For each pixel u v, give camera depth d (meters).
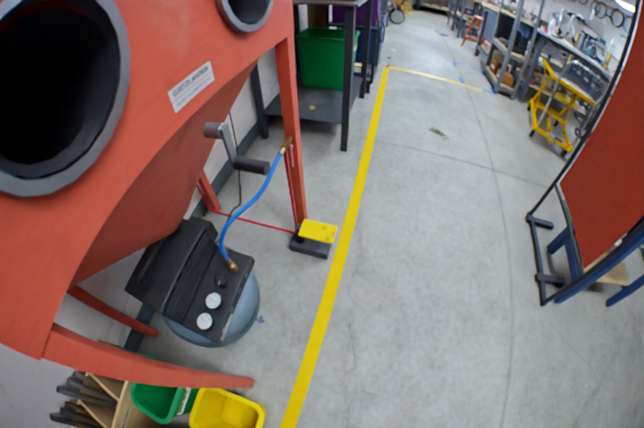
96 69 0.166
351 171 1.442
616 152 0.523
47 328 0.119
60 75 0.155
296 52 1.759
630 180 0.442
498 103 2.072
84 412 0.402
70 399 0.389
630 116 0.412
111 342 0.666
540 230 1.170
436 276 1.053
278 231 1.207
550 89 2.068
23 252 0.102
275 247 1.156
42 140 0.185
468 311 0.941
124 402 0.468
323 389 0.785
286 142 0.729
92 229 0.184
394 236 1.184
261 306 0.987
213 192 1.194
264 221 1.242
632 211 0.424
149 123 0.237
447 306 0.964
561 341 0.763
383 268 1.088
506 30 2.078
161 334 0.876
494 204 1.293
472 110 1.926
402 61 2.528
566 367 0.671
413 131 1.684
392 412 0.715
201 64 0.289
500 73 2.023
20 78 0.104
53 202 0.134
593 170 0.681
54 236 0.138
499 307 0.933
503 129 1.779
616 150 0.522
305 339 0.907
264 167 0.370
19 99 0.117
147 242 0.432
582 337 0.738
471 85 2.267
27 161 0.181
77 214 0.164
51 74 0.145
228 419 0.685
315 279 1.062
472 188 1.367
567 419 0.491
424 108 1.886
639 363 0.443
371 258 1.118
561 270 1.000
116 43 0.150
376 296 1.011
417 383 0.778
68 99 0.180
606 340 0.670
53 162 0.138
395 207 1.287
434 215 1.254
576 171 0.810
